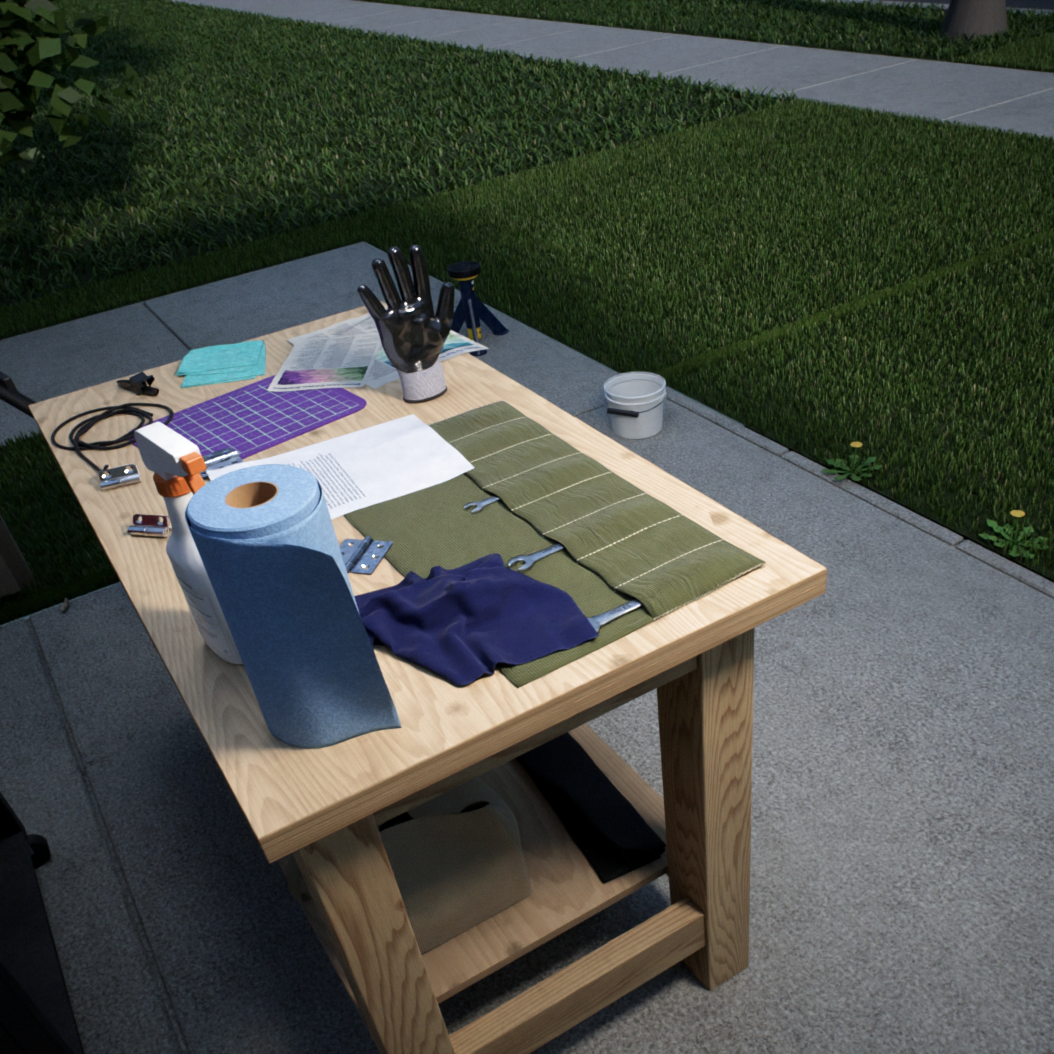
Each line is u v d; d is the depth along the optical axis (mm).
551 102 6824
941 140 5168
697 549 1126
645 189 5060
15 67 3776
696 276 4022
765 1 9546
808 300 3688
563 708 980
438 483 1316
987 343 3261
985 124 5321
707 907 1435
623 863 1500
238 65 9798
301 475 854
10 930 1680
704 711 1191
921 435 2823
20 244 5449
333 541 860
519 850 1431
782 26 8318
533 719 965
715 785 1284
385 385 1583
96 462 1473
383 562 1184
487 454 1357
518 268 4326
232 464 1411
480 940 1434
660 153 5550
